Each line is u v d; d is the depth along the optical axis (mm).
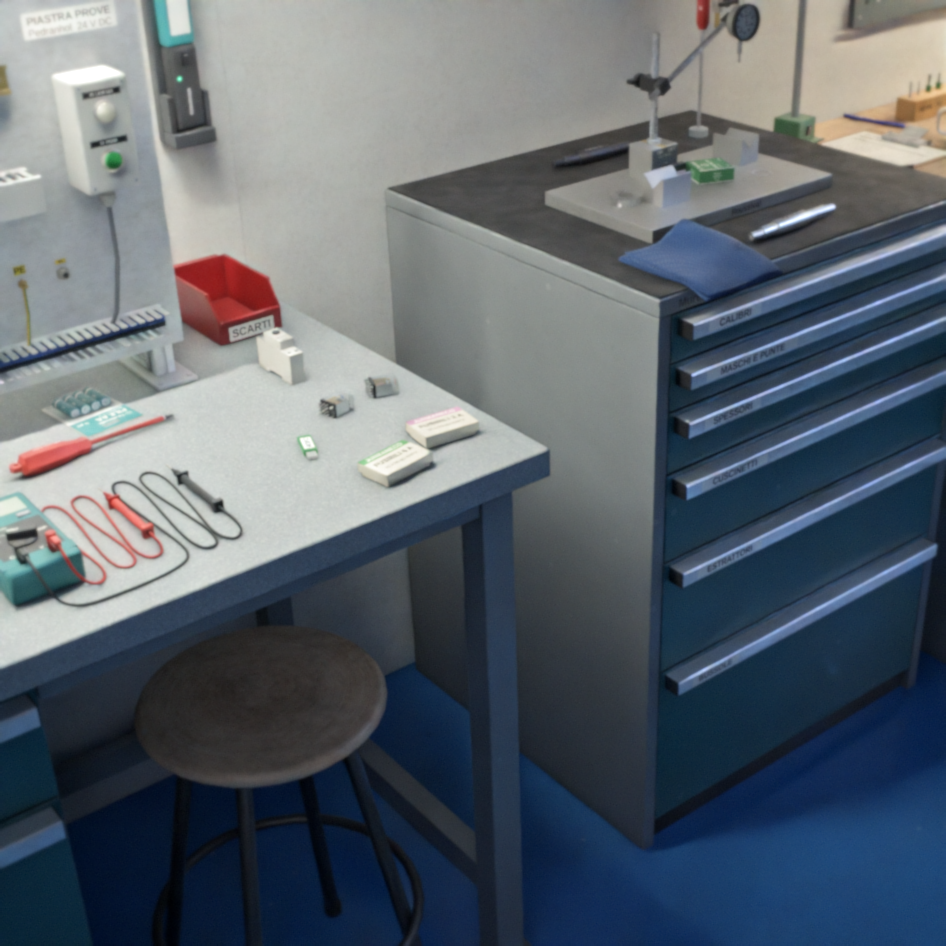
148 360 2041
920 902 2337
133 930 2340
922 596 2722
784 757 2658
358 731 1818
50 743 2476
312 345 2127
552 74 2608
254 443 1859
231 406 1956
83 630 1502
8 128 1772
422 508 1724
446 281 2387
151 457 1834
